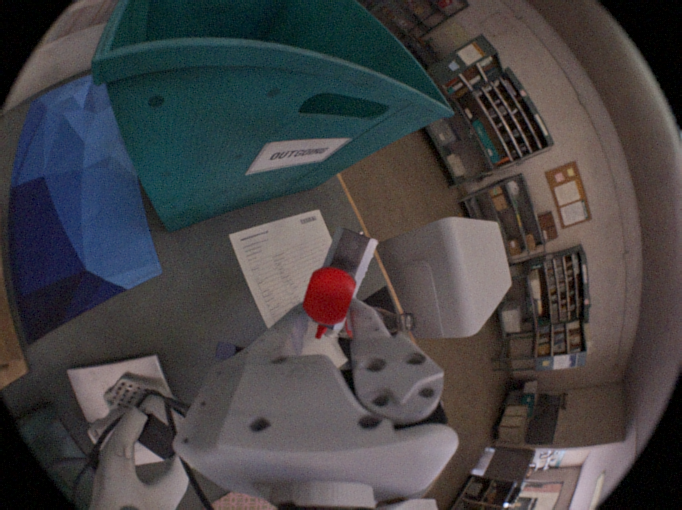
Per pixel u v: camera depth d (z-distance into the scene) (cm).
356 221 48.4
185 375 23.0
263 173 23.1
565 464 200.4
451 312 62.2
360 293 44.3
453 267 61.4
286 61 7.7
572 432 149.9
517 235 285.4
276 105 11.6
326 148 23.3
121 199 22.0
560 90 142.7
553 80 142.8
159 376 19.8
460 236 63.6
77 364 13.0
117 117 5.2
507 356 350.9
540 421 233.6
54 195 13.7
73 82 12.6
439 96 22.5
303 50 7.5
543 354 218.5
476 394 234.0
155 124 7.5
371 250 12.8
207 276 28.5
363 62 26.5
